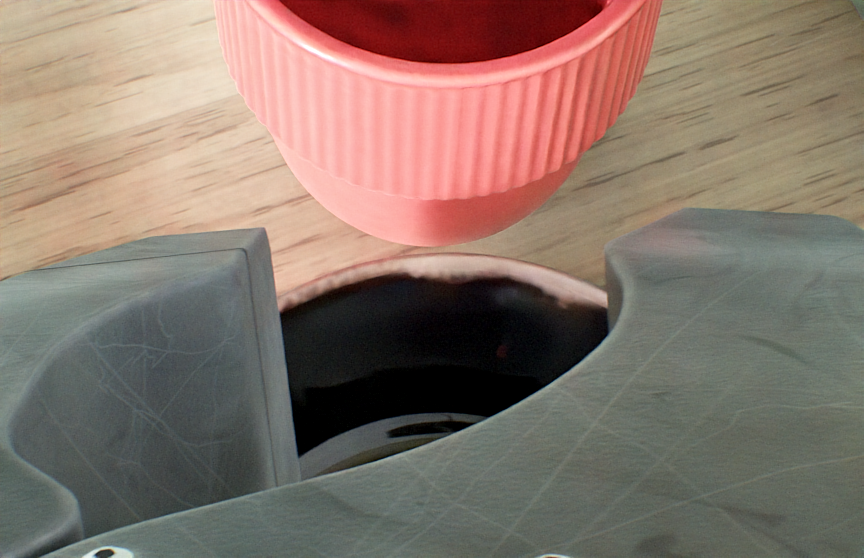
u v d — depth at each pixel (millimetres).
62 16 451
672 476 110
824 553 100
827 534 102
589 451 114
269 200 431
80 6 452
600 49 340
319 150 363
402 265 353
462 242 406
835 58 452
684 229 167
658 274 145
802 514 104
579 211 432
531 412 119
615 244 159
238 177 434
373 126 346
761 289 140
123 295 151
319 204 431
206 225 428
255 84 361
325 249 426
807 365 123
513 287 357
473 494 110
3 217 428
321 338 363
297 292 349
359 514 109
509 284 356
